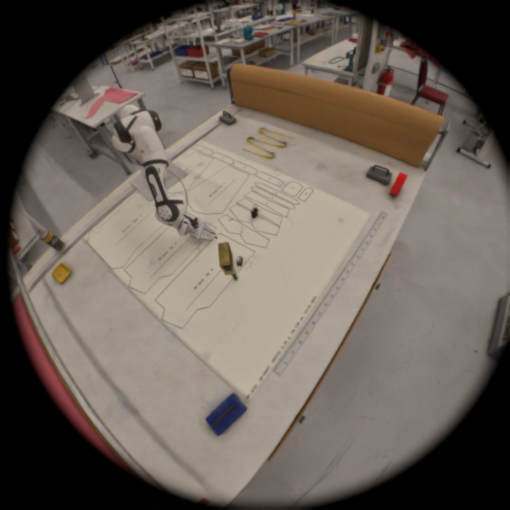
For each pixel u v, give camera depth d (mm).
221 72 3764
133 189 1471
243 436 760
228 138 1666
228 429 775
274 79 1529
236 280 1069
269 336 937
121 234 1280
